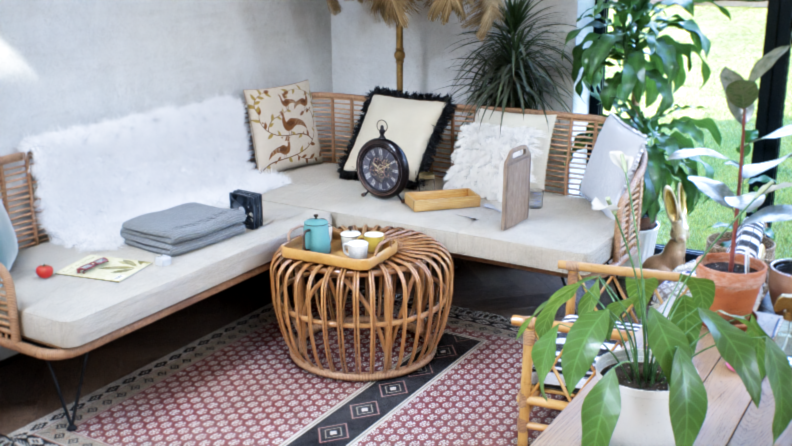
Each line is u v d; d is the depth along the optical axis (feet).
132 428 10.791
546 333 5.852
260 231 12.950
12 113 12.232
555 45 15.646
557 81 15.784
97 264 11.542
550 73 15.812
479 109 15.227
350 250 11.538
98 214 13.041
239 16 15.628
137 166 13.665
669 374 5.378
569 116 14.650
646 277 11.249
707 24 61.156
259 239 12.669
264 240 12.667
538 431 10.680
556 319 13.835
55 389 11.781
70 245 12.218
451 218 13.455
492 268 15.955
